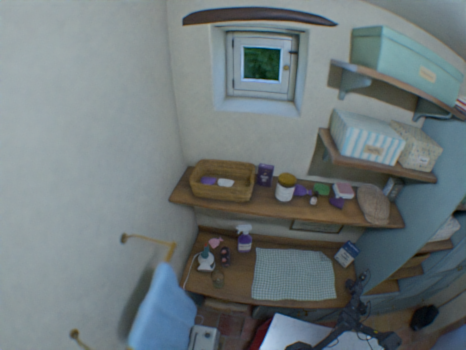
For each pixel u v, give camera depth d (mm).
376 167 554
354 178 917
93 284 434
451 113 334
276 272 1190
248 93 1037
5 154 179
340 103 700
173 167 963
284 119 819
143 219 730
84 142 397
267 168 889
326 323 1457
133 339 294
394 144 503
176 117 910
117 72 453
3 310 116
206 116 893
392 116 645
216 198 887
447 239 541
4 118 162
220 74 868
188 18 594
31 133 236
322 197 887
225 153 1009
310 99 729
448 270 613
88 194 432
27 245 232
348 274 1103
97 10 281
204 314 1655
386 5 314
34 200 260
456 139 356
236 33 820
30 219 248
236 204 870
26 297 194
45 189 290
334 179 955
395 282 949
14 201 207
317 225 1202
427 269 673
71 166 364
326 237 1282
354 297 747
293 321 902
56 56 237
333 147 645
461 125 315
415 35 357
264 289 1099
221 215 1348
